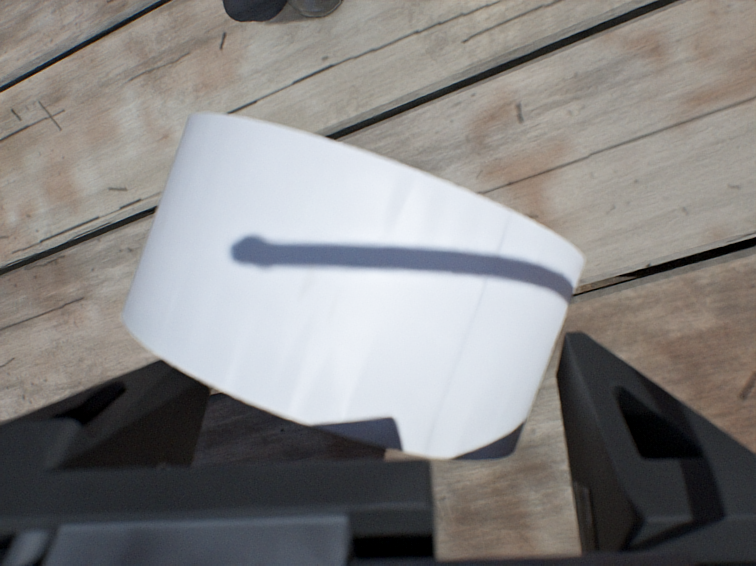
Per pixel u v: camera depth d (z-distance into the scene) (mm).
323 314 93
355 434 95
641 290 240
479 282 98
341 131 284
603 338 245
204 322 98
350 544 75
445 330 97
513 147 253
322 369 93
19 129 339
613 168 241
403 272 93
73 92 326
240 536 71
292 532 71
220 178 101
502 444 114
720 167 229
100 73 320
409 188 92
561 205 248
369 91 273
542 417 254
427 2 263
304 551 69
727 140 228
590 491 112
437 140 263
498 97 255
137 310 111
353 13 274
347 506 70
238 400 300
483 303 99
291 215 94
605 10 240
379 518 72
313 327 93
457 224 94
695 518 89
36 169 336
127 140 316
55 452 81
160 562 69
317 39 280
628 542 96
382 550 79
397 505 70
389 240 93
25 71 340
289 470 75
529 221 100
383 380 95
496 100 255
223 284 97
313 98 281
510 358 106
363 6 272
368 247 92
